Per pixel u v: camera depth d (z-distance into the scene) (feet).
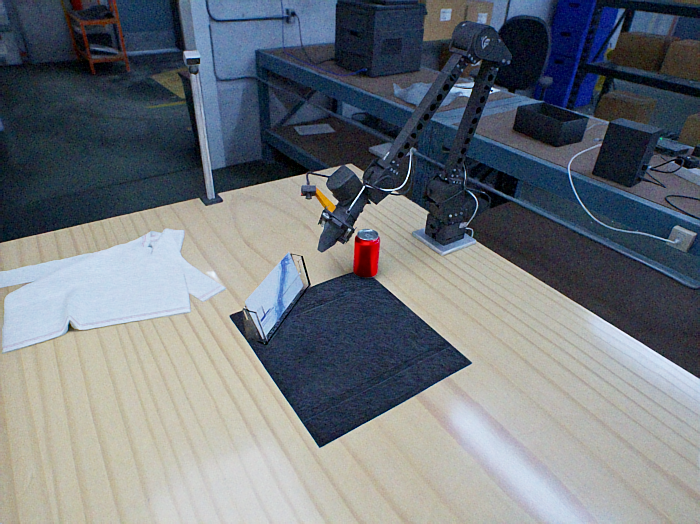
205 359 3.305
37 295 3.749
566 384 3.226
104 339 3.433
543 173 6.353
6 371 3.157
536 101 8.808
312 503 2.491
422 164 8.203
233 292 3.932
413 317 3.728
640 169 5.660
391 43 9.684
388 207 5.271
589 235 6.014
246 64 12.097
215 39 11.376
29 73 20.607
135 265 4.054
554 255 8.054
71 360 3.256
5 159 12.995
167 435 2.797
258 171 12.898
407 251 4.538
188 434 2.808
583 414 3.024
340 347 3.428
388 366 3.291
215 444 2.759
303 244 4.580
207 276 4.077
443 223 4.482
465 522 2.436
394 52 9.832
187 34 11.360
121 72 21.283
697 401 3.142
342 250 4.515
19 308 3.656
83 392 3.035
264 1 11.621
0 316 3.597
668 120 18.034
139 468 2.620
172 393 3.052
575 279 7.493
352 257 4.422
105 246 4.436
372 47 9.488
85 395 3.017
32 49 21.916
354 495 2.534
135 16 24.110
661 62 13.835
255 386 3.122
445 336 3.579
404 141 3.828
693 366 6.007
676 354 6.176
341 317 3.699
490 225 8.838
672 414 3.047
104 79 20.203
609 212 5.781
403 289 4.043
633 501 2.558
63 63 22.316
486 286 4.118
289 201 5.310
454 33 3.722
